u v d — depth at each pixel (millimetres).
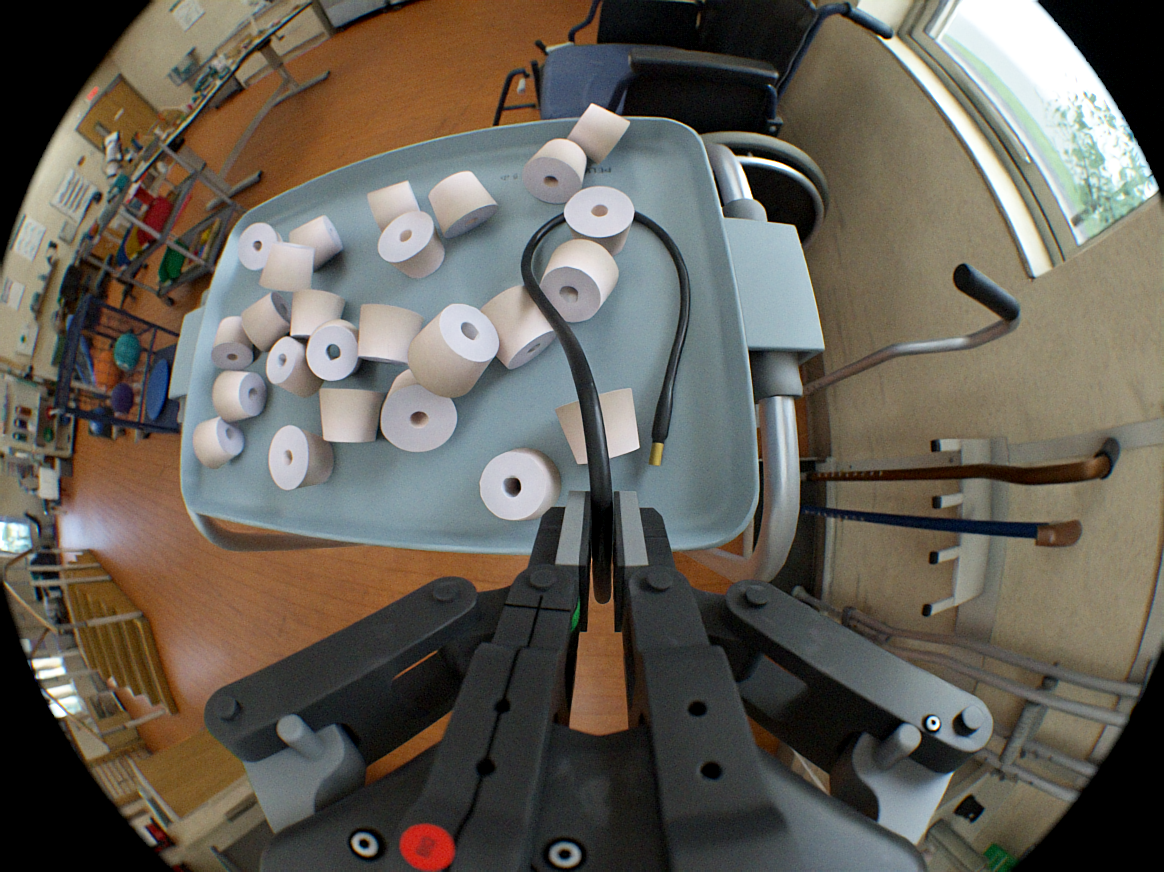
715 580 987
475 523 200
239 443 206
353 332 192
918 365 569
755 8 376
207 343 216
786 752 833
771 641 50
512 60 1346
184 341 205
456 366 158
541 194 220
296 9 738
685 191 227
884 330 673
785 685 57
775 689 57
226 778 505
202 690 915
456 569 1013
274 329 200
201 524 215
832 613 730
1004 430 348
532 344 186
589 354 212
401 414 171
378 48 1508
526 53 1354
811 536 951
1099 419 148
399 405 168
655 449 194
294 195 227
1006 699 201
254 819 415
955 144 314
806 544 948
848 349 829
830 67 568
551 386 210
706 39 586
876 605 644
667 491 200
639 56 374
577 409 169
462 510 202
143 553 1035
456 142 222
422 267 210
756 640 53
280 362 192
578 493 104
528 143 232
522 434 207
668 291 216
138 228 630
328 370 182
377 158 219
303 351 195
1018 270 275
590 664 962
